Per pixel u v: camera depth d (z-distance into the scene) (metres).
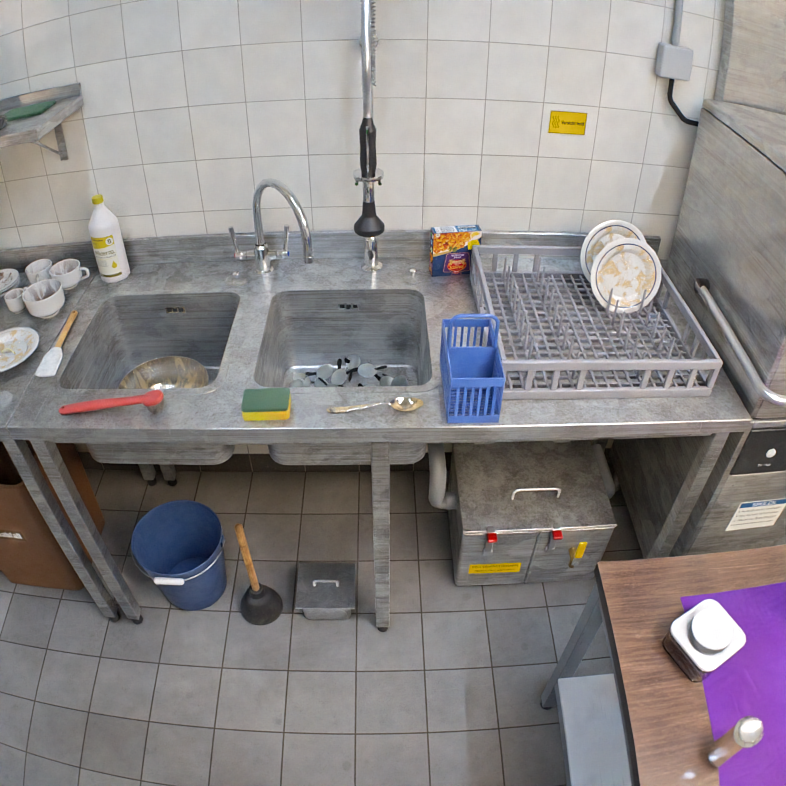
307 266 1.754
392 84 1.489
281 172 1.633
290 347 1.765
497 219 1.736
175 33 1.373
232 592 1.978
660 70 1.413
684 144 1.579
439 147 1.600
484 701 1.703
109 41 1.366
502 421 1.287
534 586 2.003
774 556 1.234
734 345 1.341
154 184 1.636
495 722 1.651
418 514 2.235
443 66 1.460
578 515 1.835
